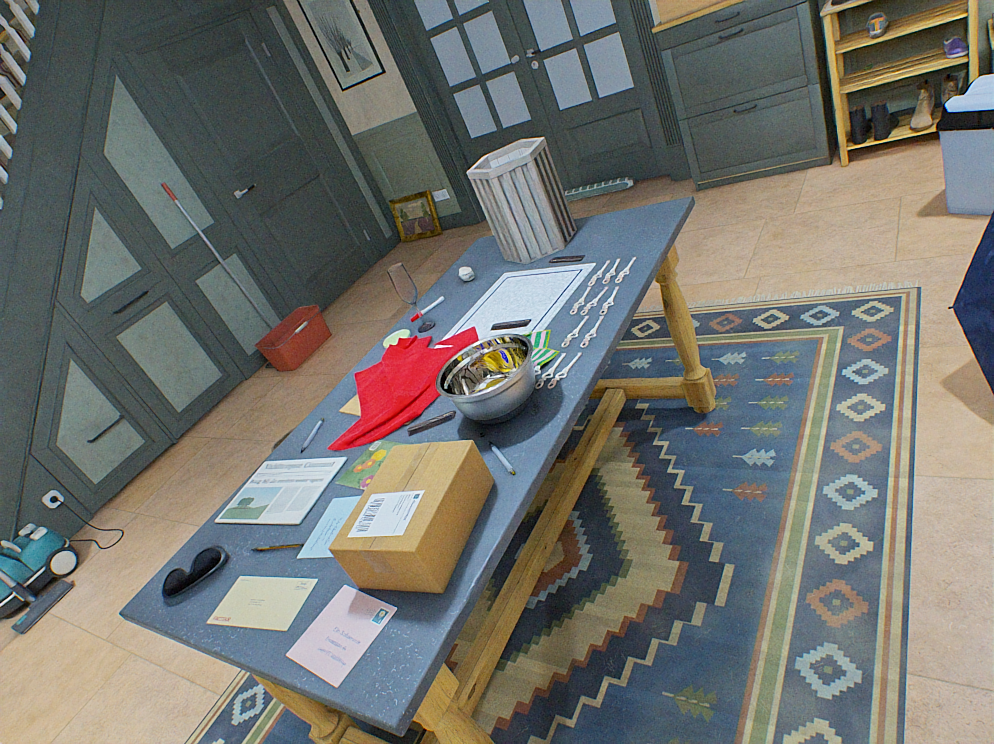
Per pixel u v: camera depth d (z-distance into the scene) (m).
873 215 2.977
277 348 4.171
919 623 1.481
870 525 1.721
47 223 3.539
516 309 1.825
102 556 3.279
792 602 1.635
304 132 4.956
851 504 1.795
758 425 2.182
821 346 2.378
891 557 1.627
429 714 1.060
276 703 2.040
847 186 3.301
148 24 4.015
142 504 3.578
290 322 4.505
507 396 1.322
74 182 3.654
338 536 1.120
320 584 1.208
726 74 3.514
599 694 1.642
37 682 2.639
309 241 4.971
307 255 4.952
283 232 4.781
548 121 4.586
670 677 1.604
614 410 2.380
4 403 3.358
